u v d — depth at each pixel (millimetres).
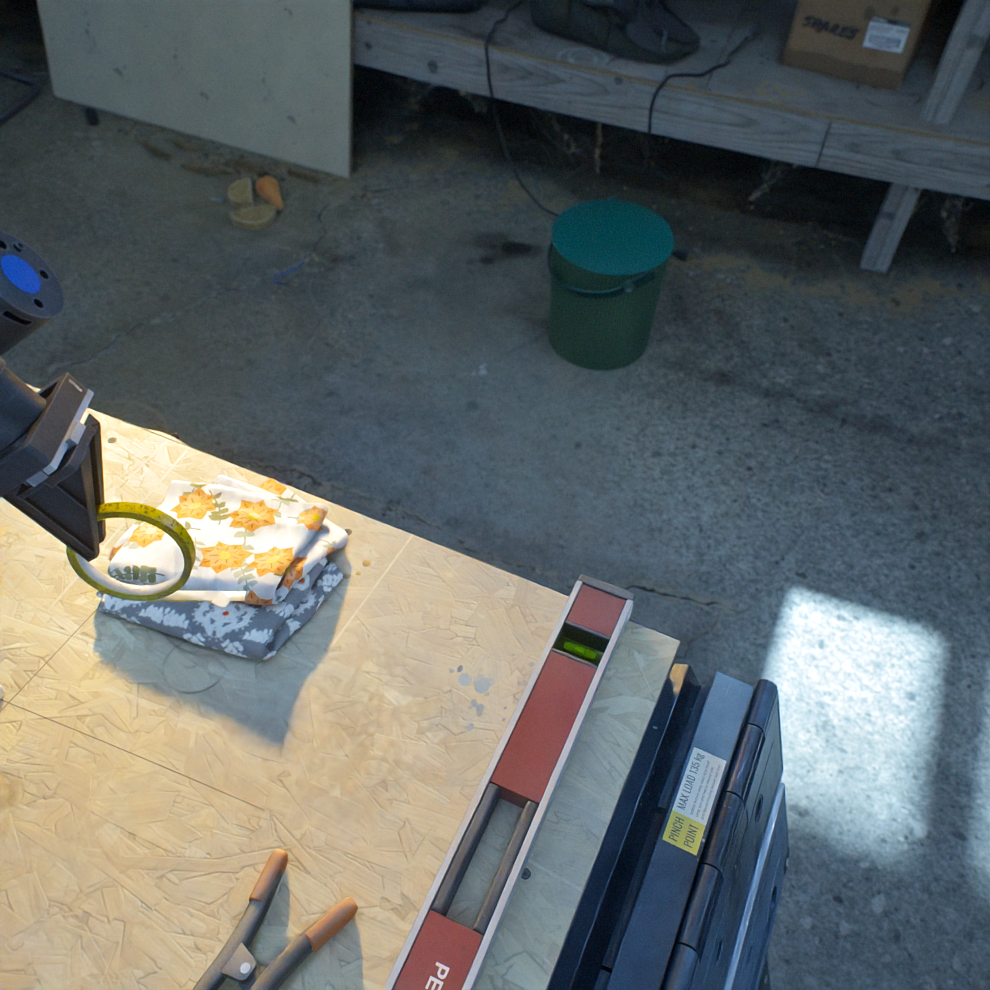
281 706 1042
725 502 2496
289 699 1047
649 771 1050
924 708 2155
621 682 1073
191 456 1256
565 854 956
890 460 2605
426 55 3065
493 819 974
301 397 2677
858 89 2861
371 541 1181
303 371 2740
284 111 3269
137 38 3308
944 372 2822
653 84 2880
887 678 2196
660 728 1083
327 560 1162
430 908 898
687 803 1021
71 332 2799
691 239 3182
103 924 908
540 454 2577
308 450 2557
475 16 3068
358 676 1067
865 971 1824
